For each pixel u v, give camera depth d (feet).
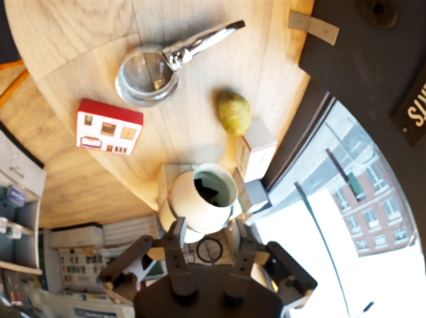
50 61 0.337
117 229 7.711
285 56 0.726
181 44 0.481
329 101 0.853
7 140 1.395
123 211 6.911
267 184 2.119
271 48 0.669
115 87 0.600
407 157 0.297
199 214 0.892
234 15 0.492
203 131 1.062
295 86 0.945
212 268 0.285
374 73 0.354
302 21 0.531
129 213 7.335
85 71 0.470
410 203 0.279
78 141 0.634
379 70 0.324
